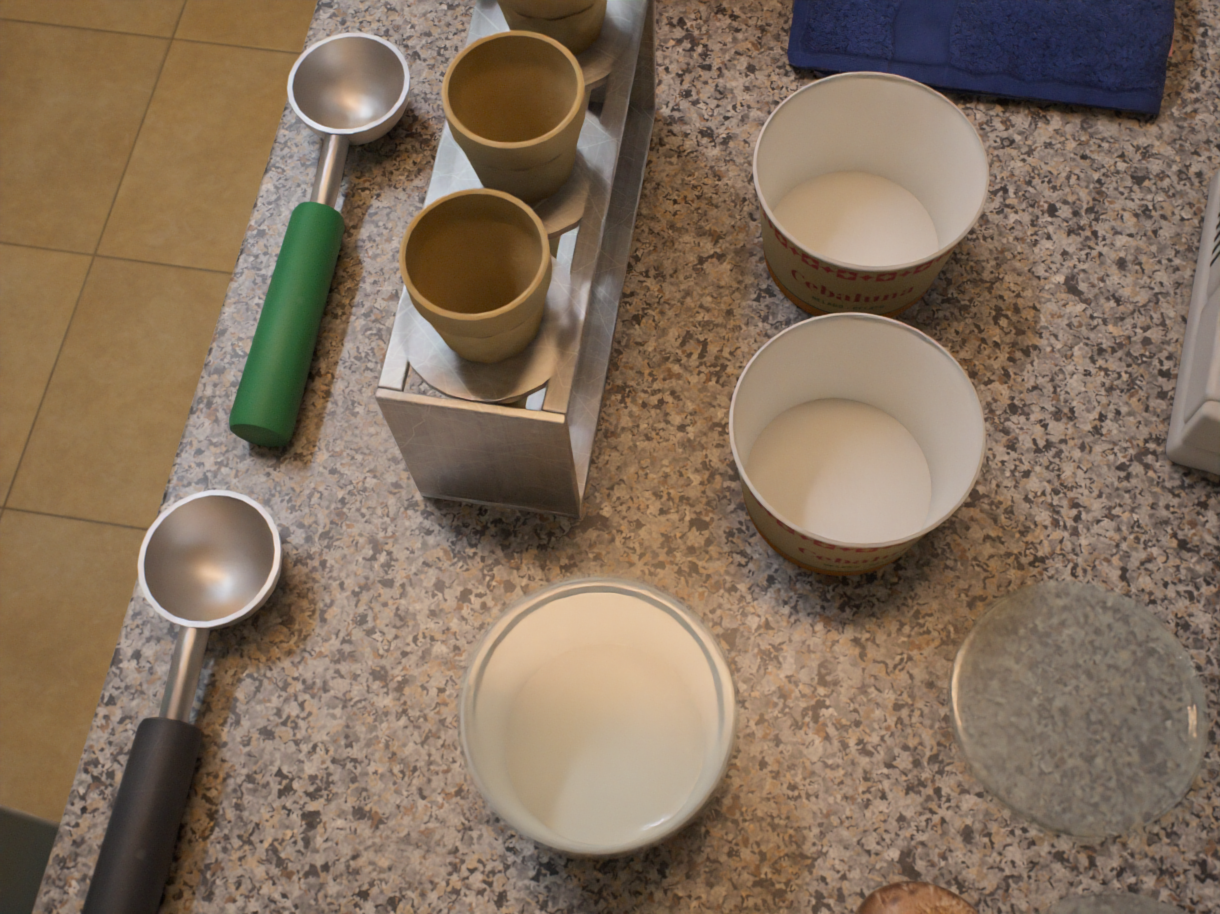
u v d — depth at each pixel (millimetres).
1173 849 481
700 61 622
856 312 552
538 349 460
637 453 547
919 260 508
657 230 587
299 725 508
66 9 1820
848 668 510
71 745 1431
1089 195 587
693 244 584
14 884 590
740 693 507
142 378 1599
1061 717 492
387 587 528
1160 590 517
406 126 613
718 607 520
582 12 483
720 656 452
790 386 534
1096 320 563
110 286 1649
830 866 482
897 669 509
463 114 467
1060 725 499
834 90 548
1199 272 557
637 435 550
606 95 500
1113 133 599
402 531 537
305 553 534
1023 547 526
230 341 573
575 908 479
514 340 444
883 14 604
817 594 521
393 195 598
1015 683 505
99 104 1757
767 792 493
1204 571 520
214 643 521
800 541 486
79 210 1694
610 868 484
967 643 512
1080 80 595
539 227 429
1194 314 547
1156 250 575
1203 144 595
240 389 539
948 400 505
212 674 517
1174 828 483
